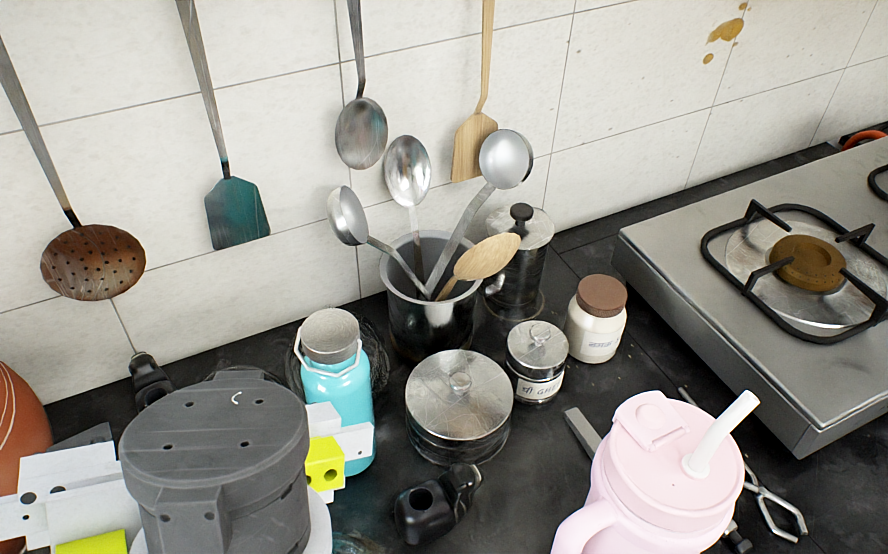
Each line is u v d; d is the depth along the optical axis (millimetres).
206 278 811
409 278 825
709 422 508
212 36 633
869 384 742
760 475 769
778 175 1021
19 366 771
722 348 809
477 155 842
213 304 842
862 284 801
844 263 847
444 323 806
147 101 644
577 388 852
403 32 721
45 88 596
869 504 745
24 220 664
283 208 797
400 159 826
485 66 750
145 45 611
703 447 458
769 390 758
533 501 742
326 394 644
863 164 1045
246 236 764
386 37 715
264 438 221
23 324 738
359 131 750
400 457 779
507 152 832
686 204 1125
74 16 571
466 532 716
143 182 695
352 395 653
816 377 748
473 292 809
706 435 454
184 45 627
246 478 206
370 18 693
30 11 554
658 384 859
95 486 318
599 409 830
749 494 752
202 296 826
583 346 860
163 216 731
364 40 706
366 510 732
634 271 925
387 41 719
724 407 835
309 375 649
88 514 316
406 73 755
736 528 710
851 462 782
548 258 1025
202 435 223
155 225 734
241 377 260
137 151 671
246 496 208
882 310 786
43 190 654
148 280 775
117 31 593
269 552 223
